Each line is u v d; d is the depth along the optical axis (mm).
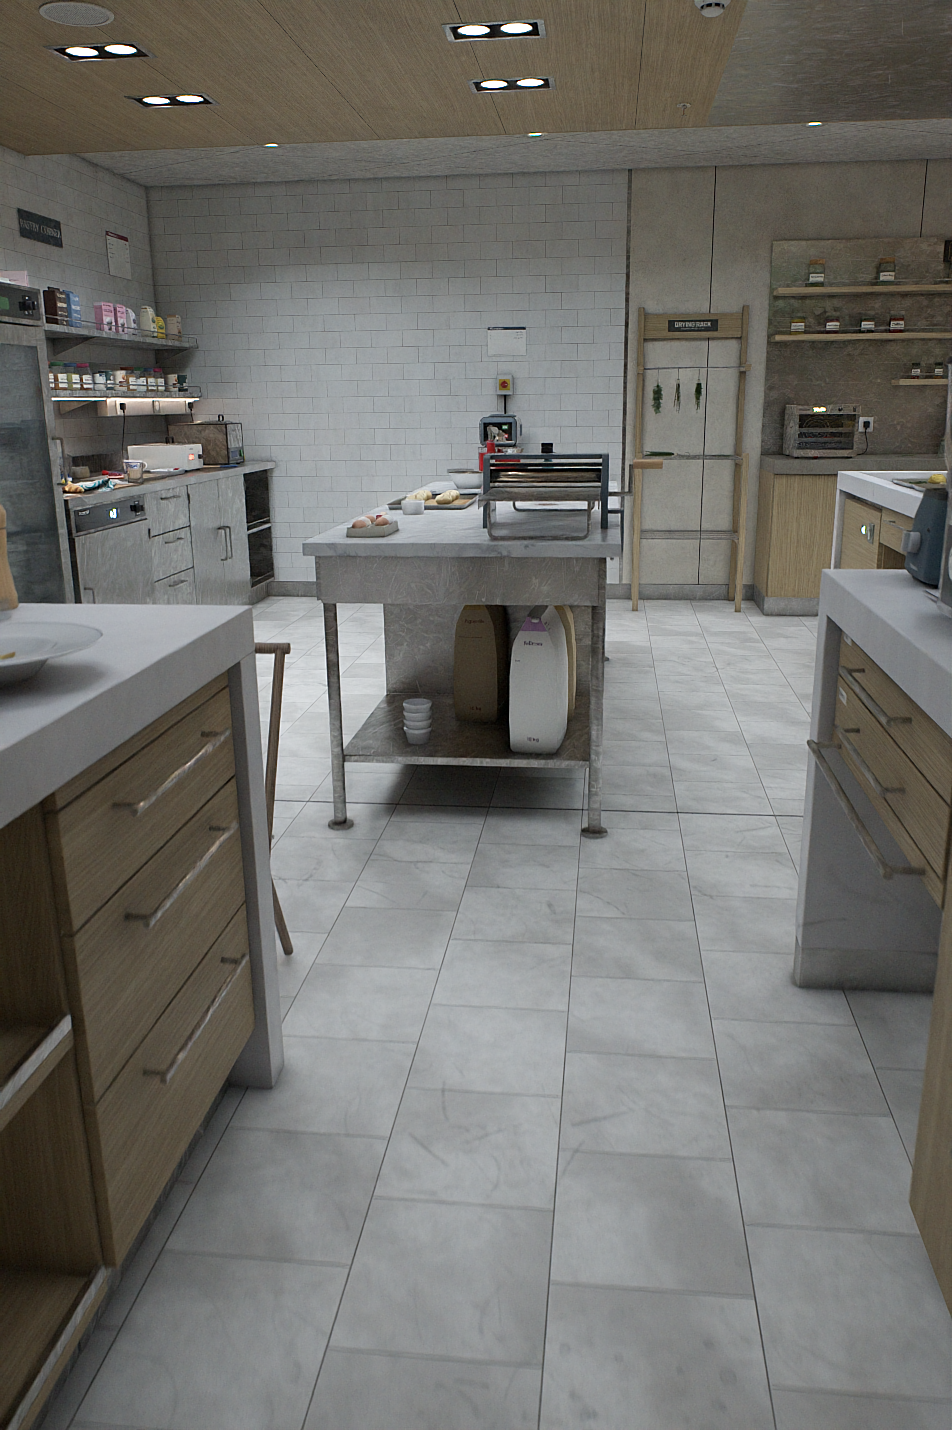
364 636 6085
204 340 6975
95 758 1319
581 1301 1571
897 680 1626
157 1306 1570
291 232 6732
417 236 6655
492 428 5116
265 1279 1617
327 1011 2334
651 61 4013
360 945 2617
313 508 7195
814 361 6579
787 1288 1589
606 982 2437
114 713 1368
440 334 6798
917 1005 2327
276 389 7008
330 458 7091
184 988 1670
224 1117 1989
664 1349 1489
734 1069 2113
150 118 4718
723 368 6405
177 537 5612
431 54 3903
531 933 2666
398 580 3107
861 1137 1913
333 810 3488
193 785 1691
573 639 3577
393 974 2482
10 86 4211
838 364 6568
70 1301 1402
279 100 4470
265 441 7109
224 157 5984
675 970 2484
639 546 6603
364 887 2930
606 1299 1574
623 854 3123
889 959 2359
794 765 3861
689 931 2665
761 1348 1488
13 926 1309
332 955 2571
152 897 1544
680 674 5159
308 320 6866
